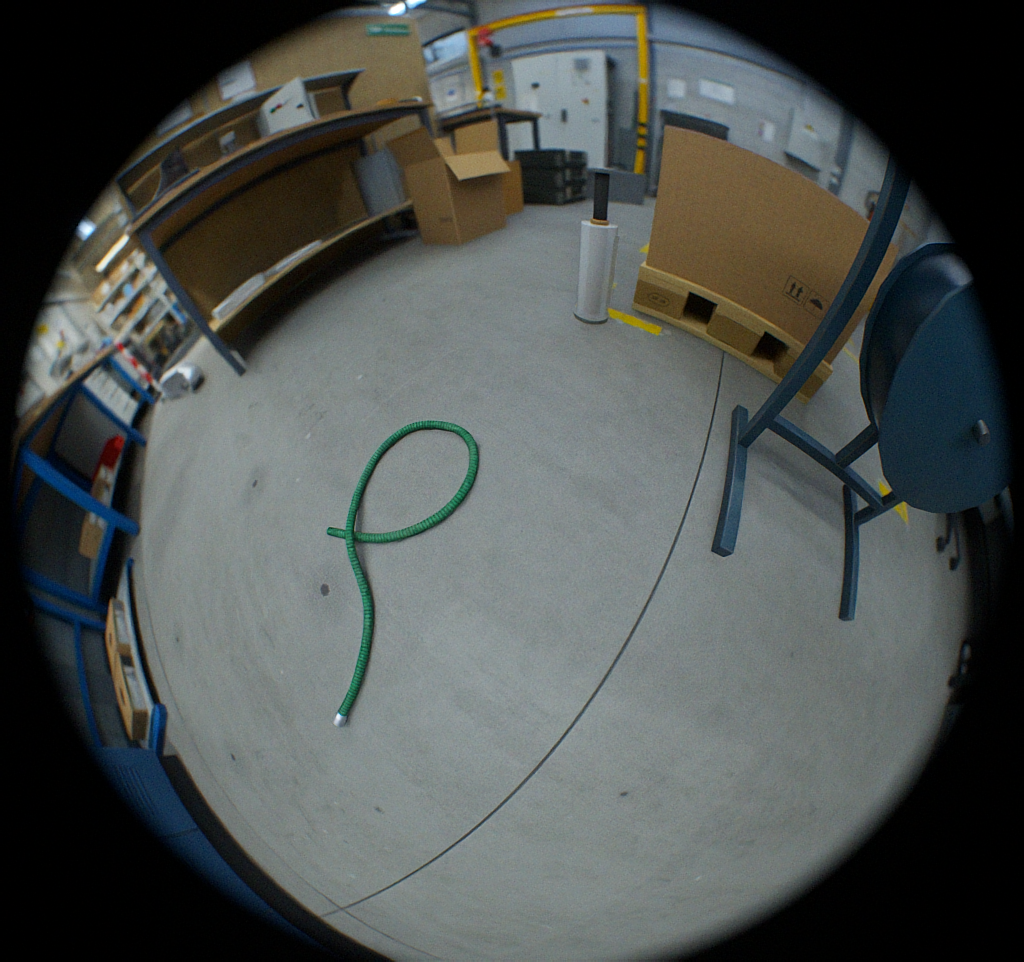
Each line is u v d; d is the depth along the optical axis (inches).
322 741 11.05
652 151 63.90
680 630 13.30
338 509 18.71
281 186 25.72
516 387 22.16
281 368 29.59
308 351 30.07
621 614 14.23
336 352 28.40
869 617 9.32
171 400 40.96
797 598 12.41
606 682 12.60
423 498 18.50
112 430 21.93
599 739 11.05
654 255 20.46
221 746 8.70
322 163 28.54
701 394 20.64
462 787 10.05
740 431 17.38
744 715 9.83
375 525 17.91
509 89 51.07
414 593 15.74
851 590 10.35
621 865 5.58
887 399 4.10
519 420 20.62
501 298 29.26
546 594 15.19
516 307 27.97
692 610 13.69
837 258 7.28
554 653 13.67
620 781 9.48
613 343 24.02
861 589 10.76
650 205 65.68
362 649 13.71
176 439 29.31
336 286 41.40
